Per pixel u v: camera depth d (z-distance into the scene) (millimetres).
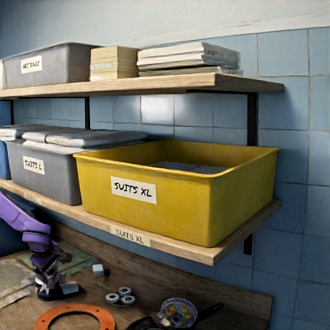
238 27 935
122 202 697
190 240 601
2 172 1070
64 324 850
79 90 743
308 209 835
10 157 1013
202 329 858
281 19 857
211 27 987
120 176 692
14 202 875
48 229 836
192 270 1068
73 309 910
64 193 828
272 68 884
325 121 805
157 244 623
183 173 586
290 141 863
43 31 1555
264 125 905
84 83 731
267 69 893
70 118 1423
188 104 1052
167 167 916
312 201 829
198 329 858
